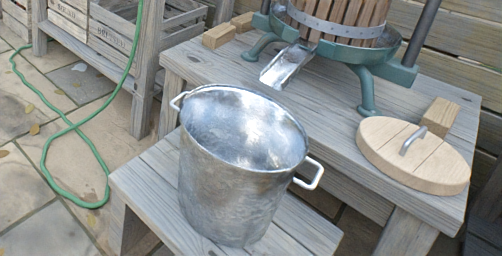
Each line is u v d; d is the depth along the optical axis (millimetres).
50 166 1174
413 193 659
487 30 989
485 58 1004
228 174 625
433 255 980
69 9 1568
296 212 794
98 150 1253
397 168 676
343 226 1044
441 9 2956
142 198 800
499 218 977
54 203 1049
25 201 1047
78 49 1507
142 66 1200
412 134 714
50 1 1678
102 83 1630
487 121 1027
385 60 862
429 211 644
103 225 995
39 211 1025
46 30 1663
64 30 1665
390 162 685
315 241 734
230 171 620
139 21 1113
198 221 718
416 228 687
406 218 696
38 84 1589
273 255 701
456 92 994
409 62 857
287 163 737
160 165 892
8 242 933
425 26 820
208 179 658
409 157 699
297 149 706
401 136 756
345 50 840
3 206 1028
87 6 1465
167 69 1116
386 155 700
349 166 734
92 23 1457
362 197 770
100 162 1184
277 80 796
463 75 1046
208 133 863
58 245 935
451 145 788
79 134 1301
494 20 975
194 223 730
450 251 995
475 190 1079
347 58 848
